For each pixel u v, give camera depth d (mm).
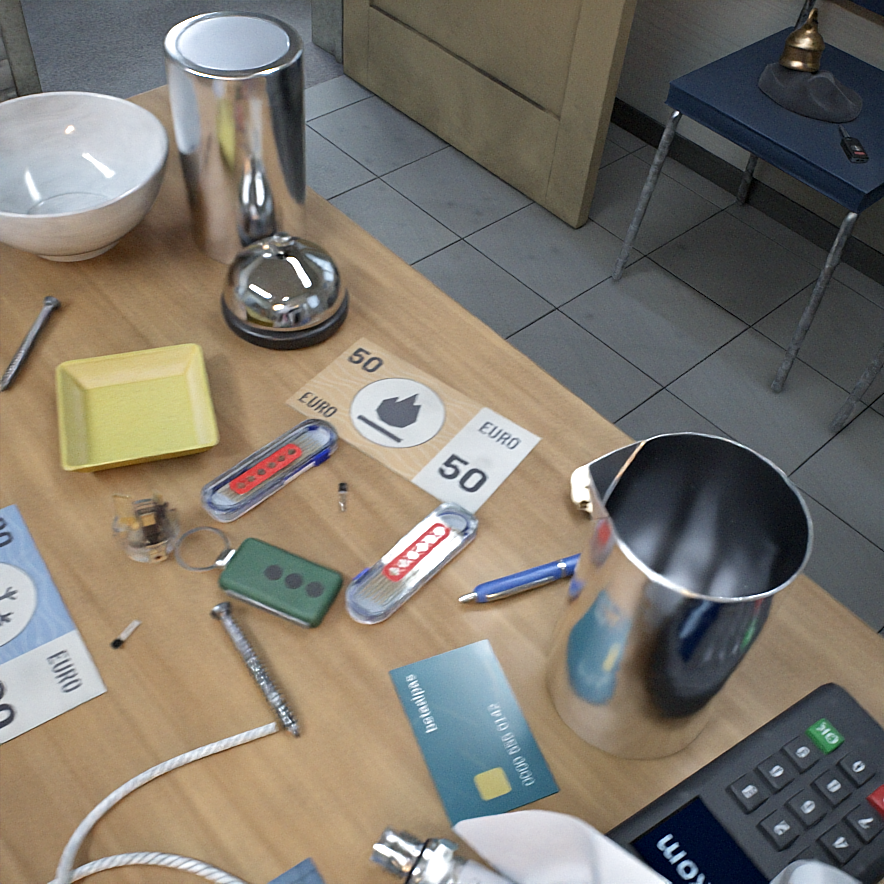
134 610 504
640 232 2327
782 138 1732
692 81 1842
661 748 461
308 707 477
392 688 487
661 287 2200
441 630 510
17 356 606
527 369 640
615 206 2388
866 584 1707
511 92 2243
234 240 669
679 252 2287
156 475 562
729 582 460
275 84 592
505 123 2308
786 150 1718
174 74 591
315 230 719
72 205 707
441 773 458
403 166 2438
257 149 618
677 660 396
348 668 492
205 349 631
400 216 2301
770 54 1938
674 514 456
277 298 613
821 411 1979
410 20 2404
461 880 405
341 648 499
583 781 462
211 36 607
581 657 437
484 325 665
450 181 2407
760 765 431
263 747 462
